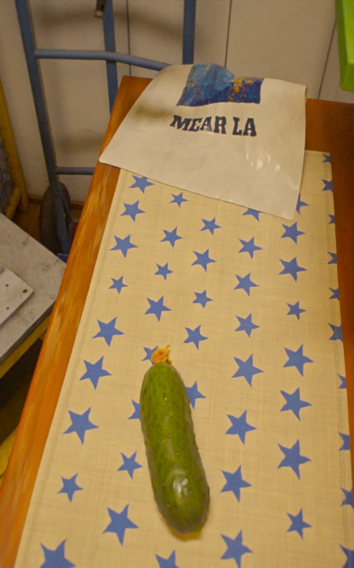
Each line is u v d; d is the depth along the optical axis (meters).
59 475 0.504
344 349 0.589
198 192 0.707
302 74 1.364
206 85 0.772
